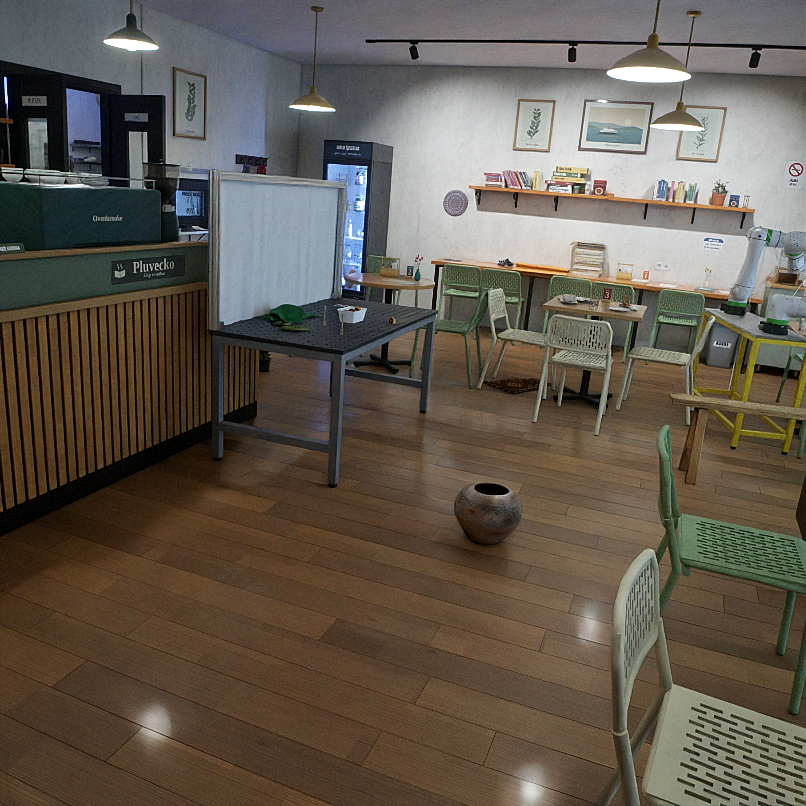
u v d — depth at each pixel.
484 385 5.744
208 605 2.502
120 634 2.300
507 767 1.882
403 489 3.619
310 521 3.195
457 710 2.084
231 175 3.484
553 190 7.519
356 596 2.635
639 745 1.665
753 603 2.784
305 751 1.884
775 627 2.627
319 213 4.521
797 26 4.941
